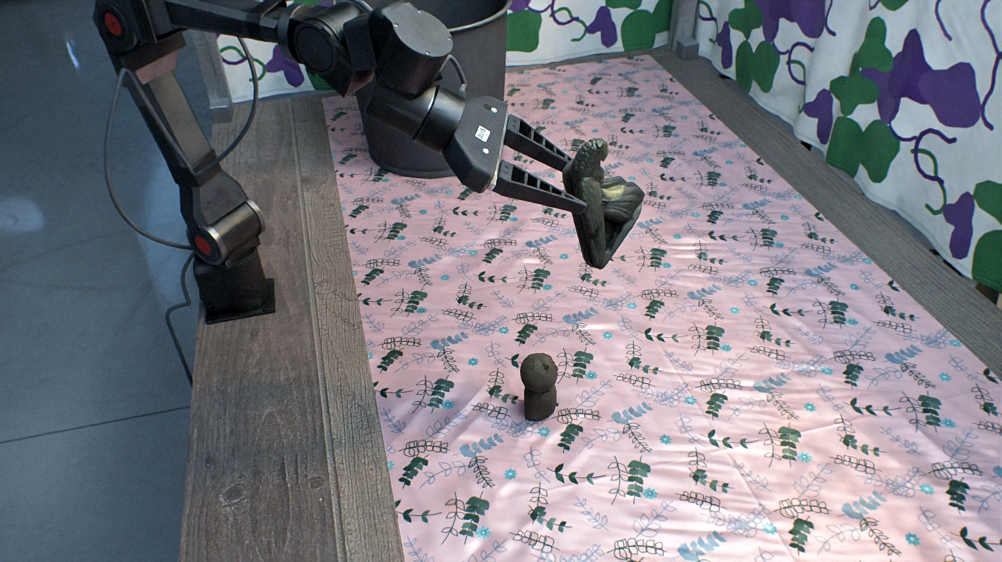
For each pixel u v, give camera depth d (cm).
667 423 89.4
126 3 80.3
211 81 153.1
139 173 285.5
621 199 79.8
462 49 120.2
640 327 102.5
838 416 89.3
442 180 134.1
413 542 78.2
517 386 94.8
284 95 335.1
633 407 91.5
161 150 95.1
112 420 189.4
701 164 135.4
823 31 130.1
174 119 92.8
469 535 78.6
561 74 167.6
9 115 328.6
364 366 98.6
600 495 81.9
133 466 178.0
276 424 91.4
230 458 87.6
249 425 91.4
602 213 79.3
